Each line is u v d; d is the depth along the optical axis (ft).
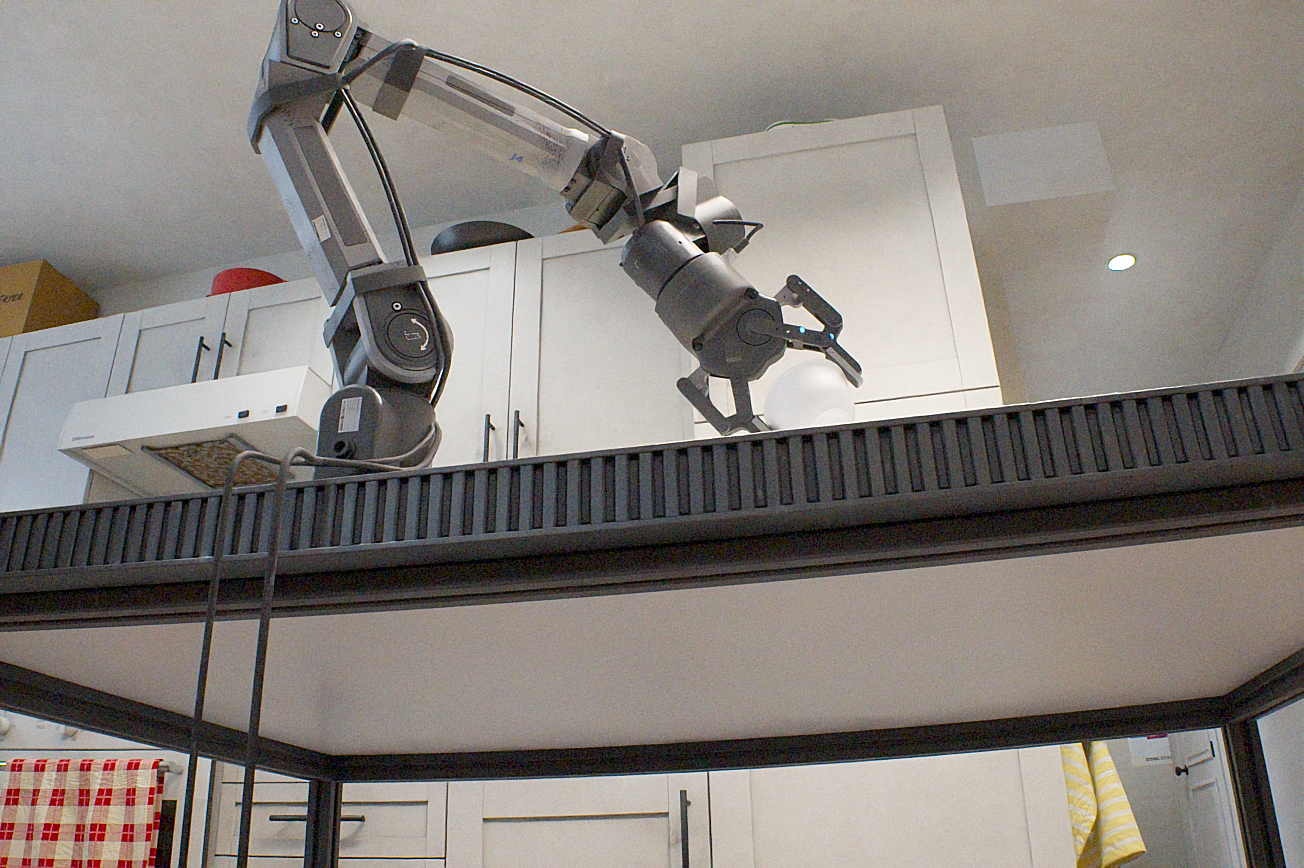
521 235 9.229
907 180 7.252
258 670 1.578
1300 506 1.597
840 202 7.294
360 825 6.141
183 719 3.838
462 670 3.080
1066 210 9.315
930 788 5.545
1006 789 5.452
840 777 5.677
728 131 9.460
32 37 7.863
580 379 8.155
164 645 2.763
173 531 1.837
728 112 9.224
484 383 8.307
